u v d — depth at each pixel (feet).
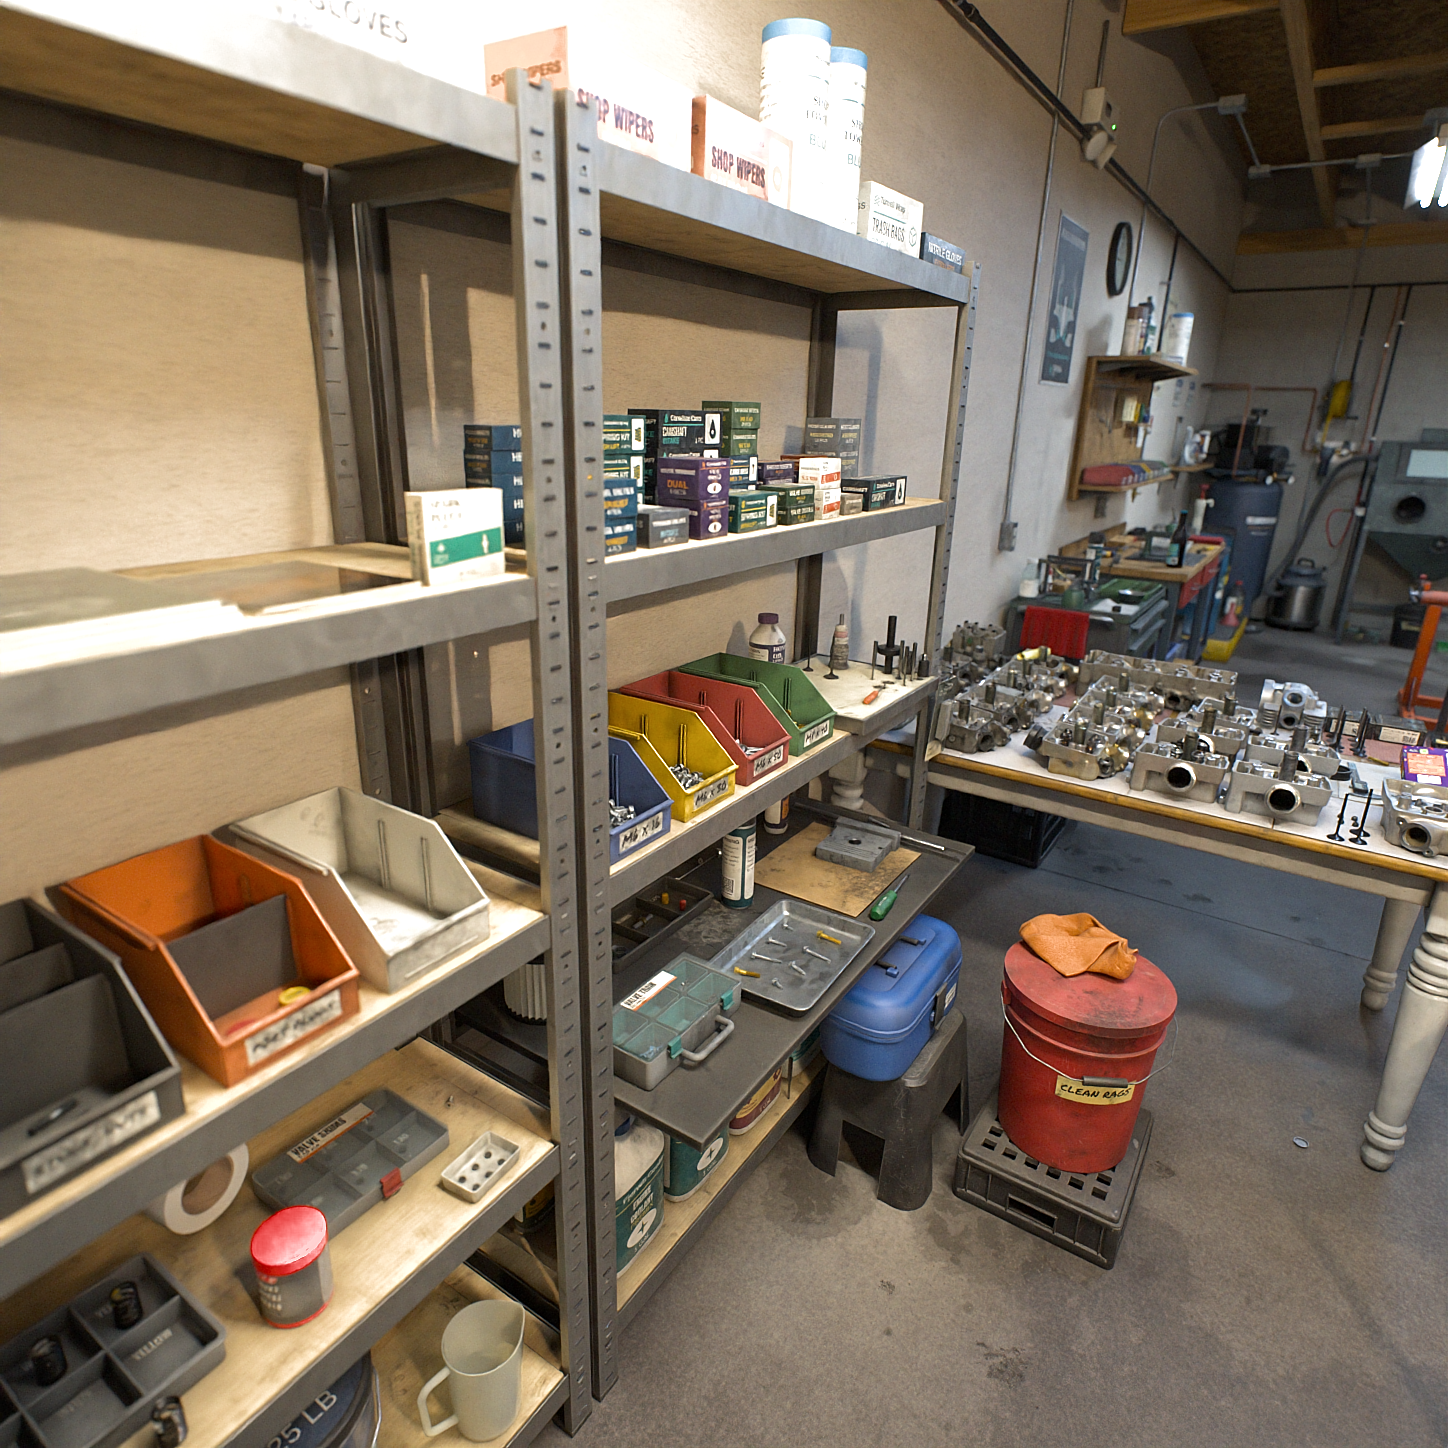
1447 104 17.245
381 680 4.174
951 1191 6.257
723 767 4.889
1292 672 19.582
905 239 5.577
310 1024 2.911
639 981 5.262
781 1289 5.526
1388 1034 7.996
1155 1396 4.978
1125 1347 5.236
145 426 3.185
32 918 2.925
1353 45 14.687
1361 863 6.100
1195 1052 7.701
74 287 2.933
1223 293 22.612
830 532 5.082
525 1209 5.239
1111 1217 5.618
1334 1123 6.959
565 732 3.546
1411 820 5.772
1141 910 9.910
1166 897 10.194
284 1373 3.098
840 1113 6.235
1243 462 22.537
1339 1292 5.604
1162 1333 5.322
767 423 6.505
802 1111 6.936
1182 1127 6.879
